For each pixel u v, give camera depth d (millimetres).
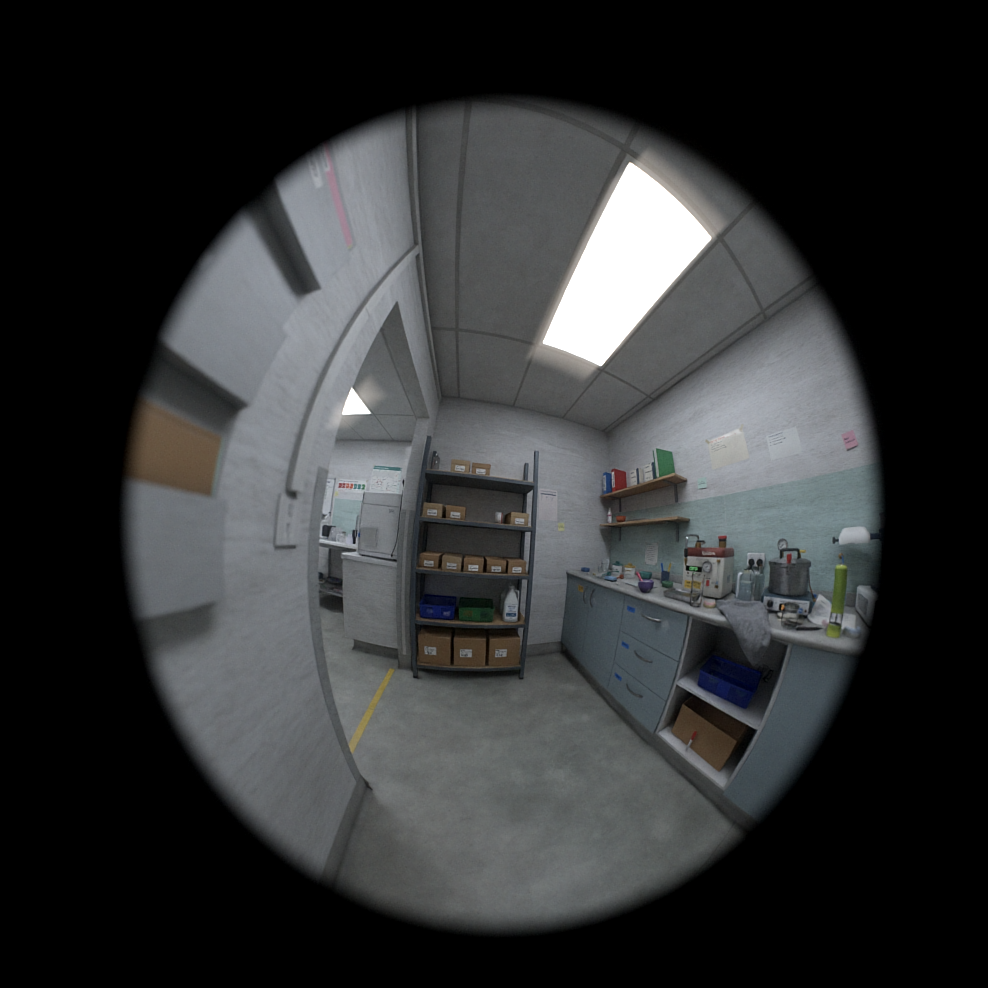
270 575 223
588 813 273
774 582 301
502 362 1336
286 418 236
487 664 1354
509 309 874
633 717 747
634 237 296
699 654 601
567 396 1654
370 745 511
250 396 117
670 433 1230
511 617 1421
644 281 489
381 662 1243
